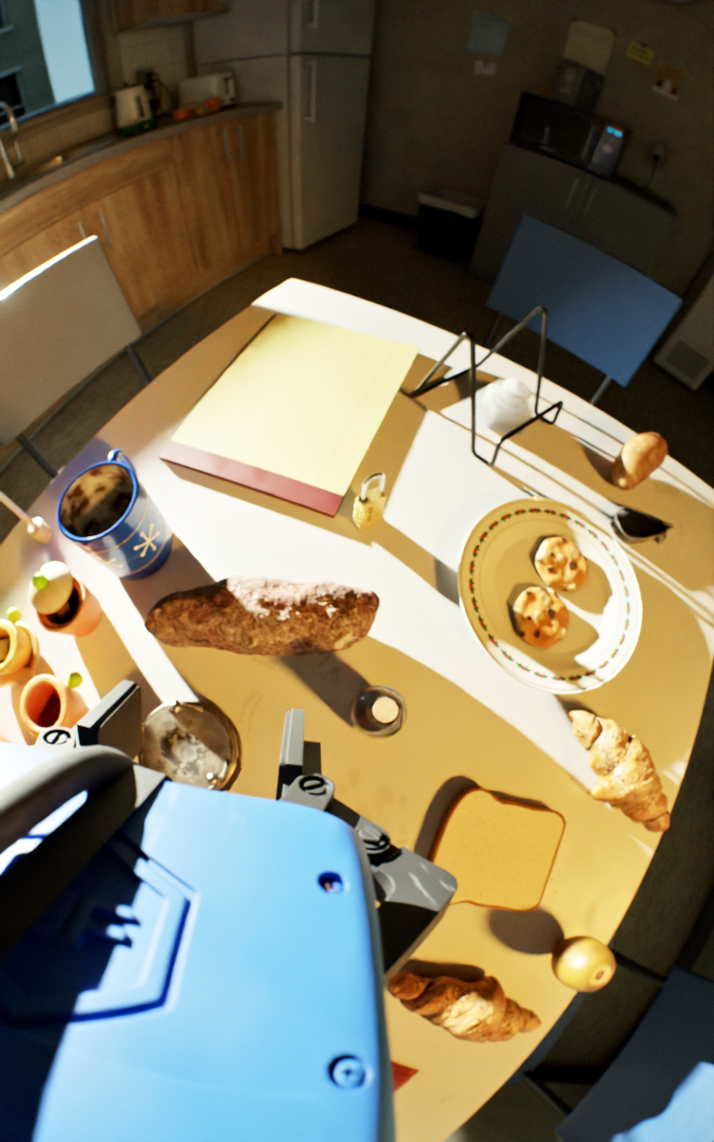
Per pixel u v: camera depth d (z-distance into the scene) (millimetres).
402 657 360
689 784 1000
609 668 352
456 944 268
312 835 72
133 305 1323
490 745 336
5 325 454
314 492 405
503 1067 208
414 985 233
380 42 947
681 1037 231
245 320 518
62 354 582
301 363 476
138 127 748
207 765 284
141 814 64
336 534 399
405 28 829
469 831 296
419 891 81
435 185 1746
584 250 584
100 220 921
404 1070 207
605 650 363
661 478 468
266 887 56
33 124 596
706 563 426
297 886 58
